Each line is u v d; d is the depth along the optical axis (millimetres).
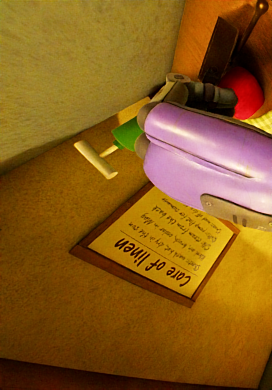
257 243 635
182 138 53
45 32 109
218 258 498
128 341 331
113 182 353
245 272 579
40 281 260
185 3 185
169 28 214
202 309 455
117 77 232
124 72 234
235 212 62
